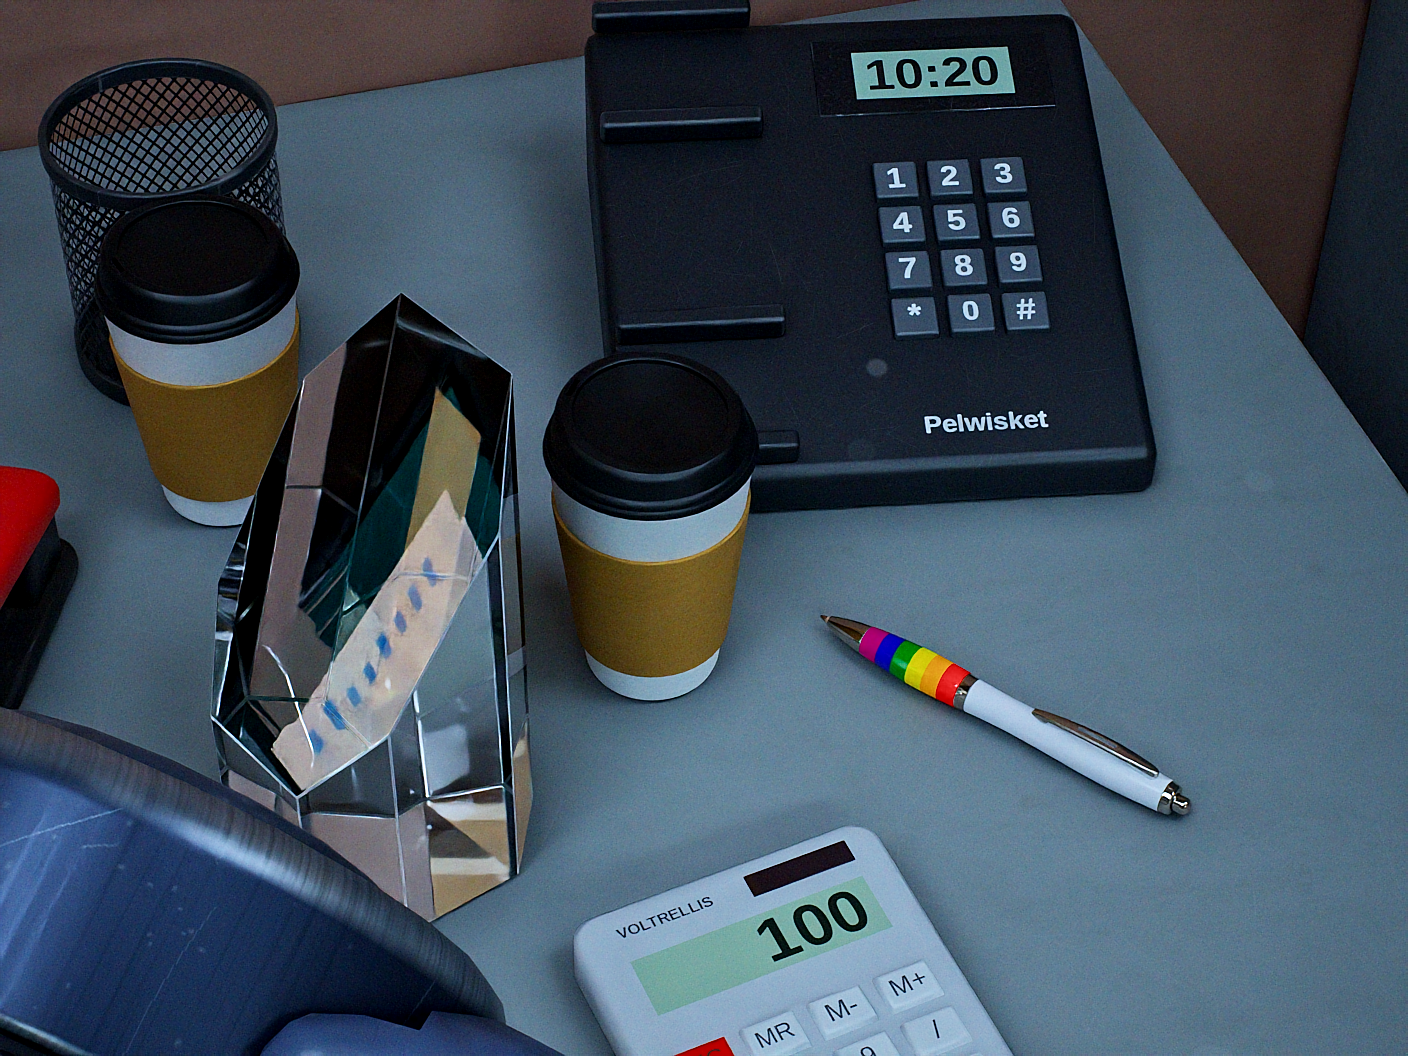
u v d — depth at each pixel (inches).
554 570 37.73
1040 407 38.82
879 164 40.67
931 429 38.56
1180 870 34.17
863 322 39.41
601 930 32.38
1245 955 33.25
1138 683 36.42
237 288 35.29
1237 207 53.91
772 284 39.67
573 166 44.29
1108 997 32.77
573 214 43.40
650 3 41.63
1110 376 39.13
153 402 36.32
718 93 41.38
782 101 41.35
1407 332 52.20
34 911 6.49
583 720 35.77
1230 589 37.70
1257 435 39.97
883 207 40.29
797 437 37.91
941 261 39.87
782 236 40.11
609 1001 31.74
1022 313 39.42
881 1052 31.28
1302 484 39.24
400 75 46.04
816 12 47.79
